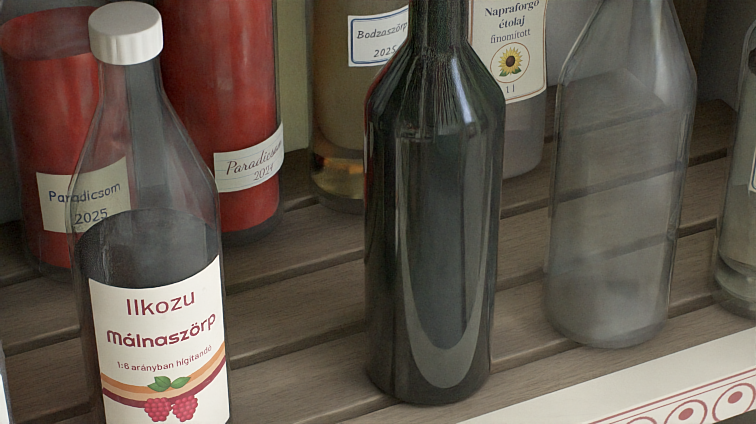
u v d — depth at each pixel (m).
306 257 1.064
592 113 1.206
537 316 1.016
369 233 1.085
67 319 1.013
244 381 0.967
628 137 1.180
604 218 1.099
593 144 1.172
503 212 1.110
